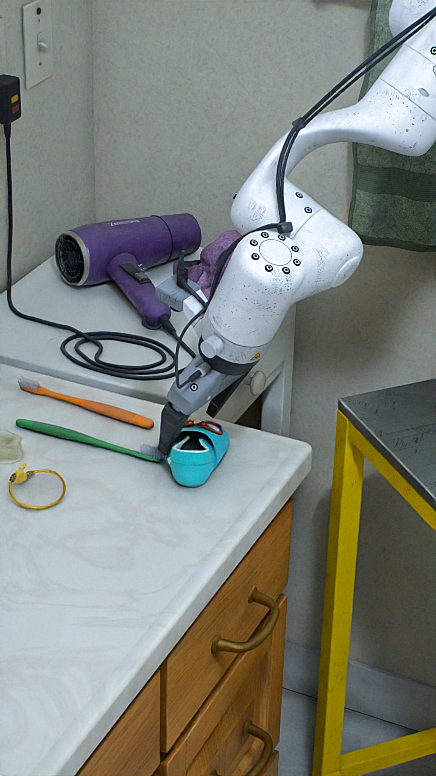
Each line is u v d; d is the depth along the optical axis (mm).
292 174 2196
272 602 1701
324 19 2069
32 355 1993
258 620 1767
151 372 1953
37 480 1703
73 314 2095
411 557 2411
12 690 1403
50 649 1454
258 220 1561
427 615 2449
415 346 2236
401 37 1490
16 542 1601
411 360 2250
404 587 2443
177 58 2191
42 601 1517
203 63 2177
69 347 2013
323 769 2274
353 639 2537
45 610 1505
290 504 1777
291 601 2557
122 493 1685
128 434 1791
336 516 2060
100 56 2244
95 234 2129
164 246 2198
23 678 1417
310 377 2339
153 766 1558
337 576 2098
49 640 1465
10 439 1775
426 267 2171
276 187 1534
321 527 2460
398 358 2258
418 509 1838
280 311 1533
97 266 2124
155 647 1463
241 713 1795
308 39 2092
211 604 1606
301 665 2601
